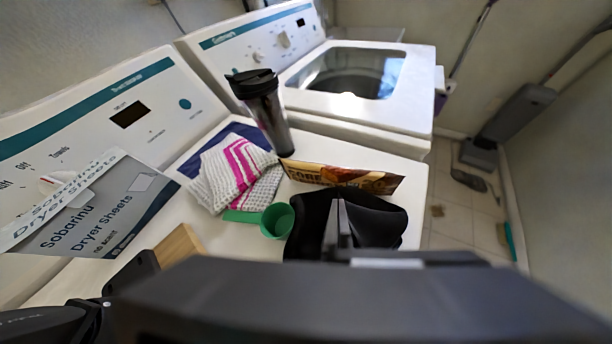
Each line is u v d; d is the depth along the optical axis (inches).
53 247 5.97
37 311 3.31
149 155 11.63
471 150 49.93
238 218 7.57
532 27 27.68
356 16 41.77
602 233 19.94
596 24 23.45
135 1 12.00
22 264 7.16
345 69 27.43
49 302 7.14
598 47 25.02
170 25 14.92
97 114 9.06
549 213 28.98
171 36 15.38
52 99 7.56
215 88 16.38
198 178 10.93
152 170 9.16
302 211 7.79
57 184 7.47
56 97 7.67
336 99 15.06
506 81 37.28
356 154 11.25
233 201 9.51
